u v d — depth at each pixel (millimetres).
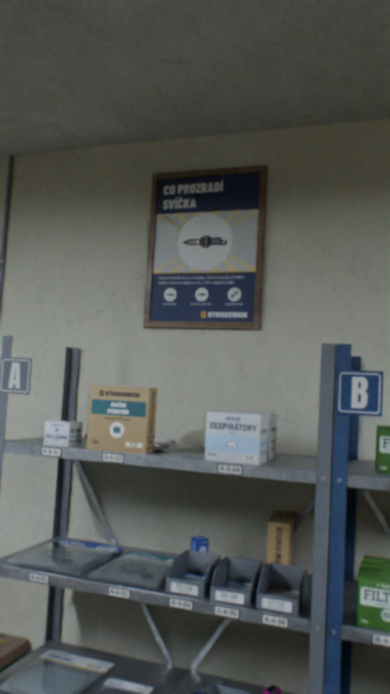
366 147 1915
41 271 2277
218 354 2014
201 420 2011
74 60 1666
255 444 1547
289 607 1481
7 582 2199
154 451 1738
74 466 2153
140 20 1469
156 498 2038
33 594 2159
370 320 1861
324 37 1497
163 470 2039
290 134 2003
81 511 2127
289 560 1681
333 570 1436
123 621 2036
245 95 1807
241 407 1970
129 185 2187
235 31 1493
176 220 2101
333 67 1629
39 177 2321
